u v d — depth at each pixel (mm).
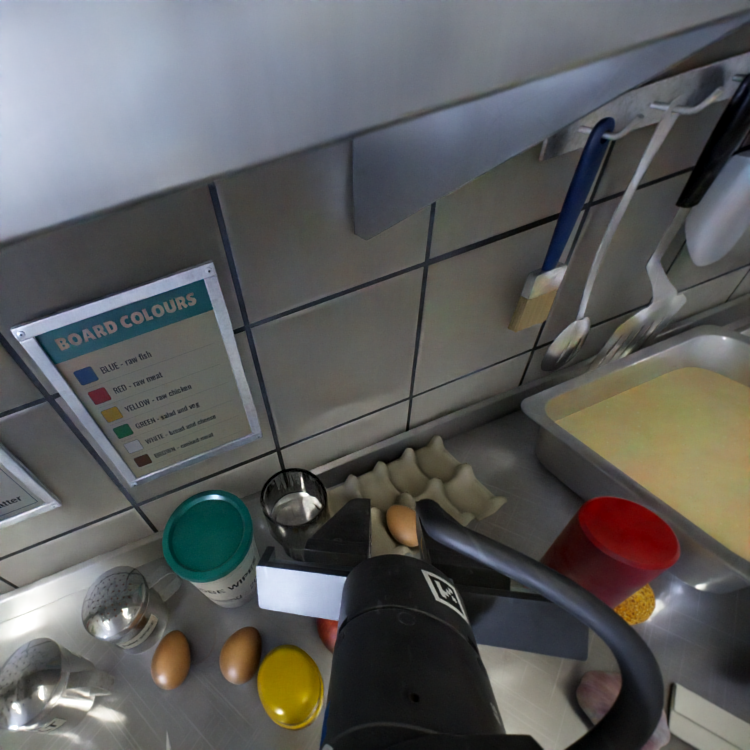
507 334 503
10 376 327
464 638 142
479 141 188
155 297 318
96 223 275
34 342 307
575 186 352
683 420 487
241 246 319
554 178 374
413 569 170
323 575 195
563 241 390
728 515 401
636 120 300
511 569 83
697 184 399
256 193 297
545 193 382
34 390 342
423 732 102
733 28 103
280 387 434
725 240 461
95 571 516
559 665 376
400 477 555
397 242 364
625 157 384
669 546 255
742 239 533
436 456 559
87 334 320
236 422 440
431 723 103
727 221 445
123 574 441
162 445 426
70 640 488
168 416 403
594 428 505
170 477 472
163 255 304
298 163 293
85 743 408
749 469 429
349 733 109
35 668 384
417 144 228
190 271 310
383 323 423
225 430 443
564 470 485
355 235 345
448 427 568
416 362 483
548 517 478
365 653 131
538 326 513
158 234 293
